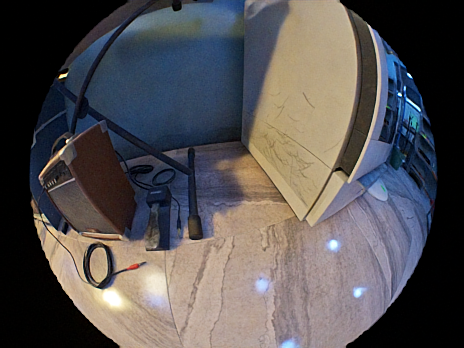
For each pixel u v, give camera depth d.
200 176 0.486
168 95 0.481
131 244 0.246
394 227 0.196
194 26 0.272
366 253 0.189
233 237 0.298
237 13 0.246
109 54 0.176
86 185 0.131
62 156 0.065
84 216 0.161
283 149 0.330
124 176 0.293
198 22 0.259
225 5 0.193
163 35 0.258
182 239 0.286
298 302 0.153
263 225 0.325
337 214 0.331
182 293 0.177
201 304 0.163
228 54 0.423
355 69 0.073
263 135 0.425
